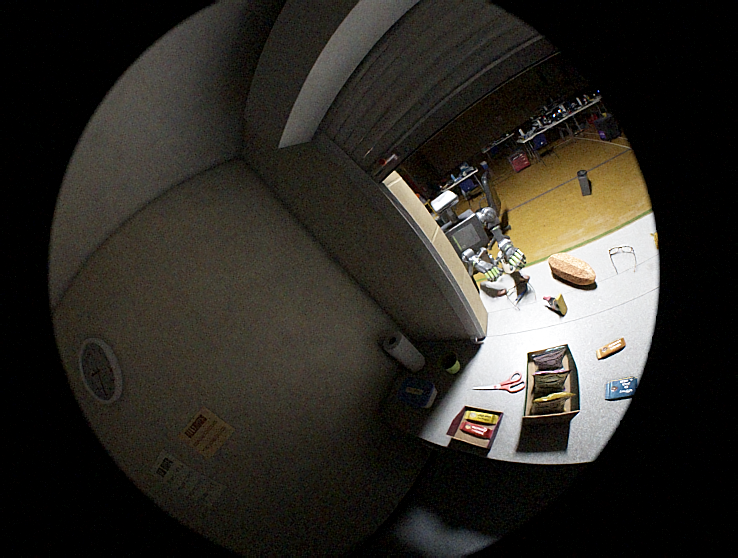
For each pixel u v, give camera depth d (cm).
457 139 1032.6
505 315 59.2
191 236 48.6
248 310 55.6
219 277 52.4
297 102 24.8
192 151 41.1
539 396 24.7
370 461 56.5
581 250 35.3
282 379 54.1
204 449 26.0
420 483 61.3
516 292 61.4
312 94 24.9
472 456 58.6
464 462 58.3
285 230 73.0
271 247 67.4
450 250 57.9
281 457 40.1
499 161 481.1
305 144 48.3
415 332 88.2
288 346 59.7
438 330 76.2
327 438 52.9
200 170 53.2
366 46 16.0
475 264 78.1
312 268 75.3
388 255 63.7
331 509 33.6
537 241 146.7
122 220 27.4
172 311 38.7
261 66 18.3
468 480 43.7
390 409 66.4
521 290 59.4
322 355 65.8
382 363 80.1
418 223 49.3
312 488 37.7
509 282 69.0
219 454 28.3
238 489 22.9
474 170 372.6
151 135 19.3
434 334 80.1
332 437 54.1
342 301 78.7
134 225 32.4
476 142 961.2
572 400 13.1
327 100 29.6
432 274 53.8
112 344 18.2
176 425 24.4
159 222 40.4
